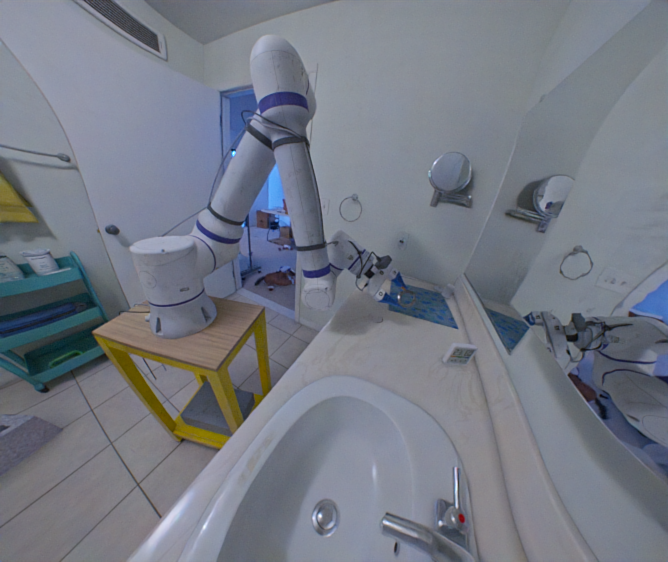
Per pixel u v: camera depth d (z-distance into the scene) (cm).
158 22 91.7
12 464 61.7
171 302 47.2
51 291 89.7
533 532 20.5
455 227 99.3
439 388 47.0
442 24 66.3
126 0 81.5
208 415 78.0
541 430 27.3
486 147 80.0
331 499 32.5
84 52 65.9
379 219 115.6
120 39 82.9
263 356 79.8
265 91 31.4
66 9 62.1
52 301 91.0
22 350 85.1
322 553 25.2
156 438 79.7
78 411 79.2
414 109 86.3
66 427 72.8
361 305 79.4
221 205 54.1
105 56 70.2
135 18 84.1
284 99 32.0
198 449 80.7
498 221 74.7
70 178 84.8
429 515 23.1
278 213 362.9
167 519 19.6
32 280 69.2
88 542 51.1
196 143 126.4
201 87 113.3
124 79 77.5
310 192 42.1
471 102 75.3
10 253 75.0
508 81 65.7
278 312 192.9
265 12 87.2
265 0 79.7
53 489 58.3
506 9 56.8
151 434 80.5
